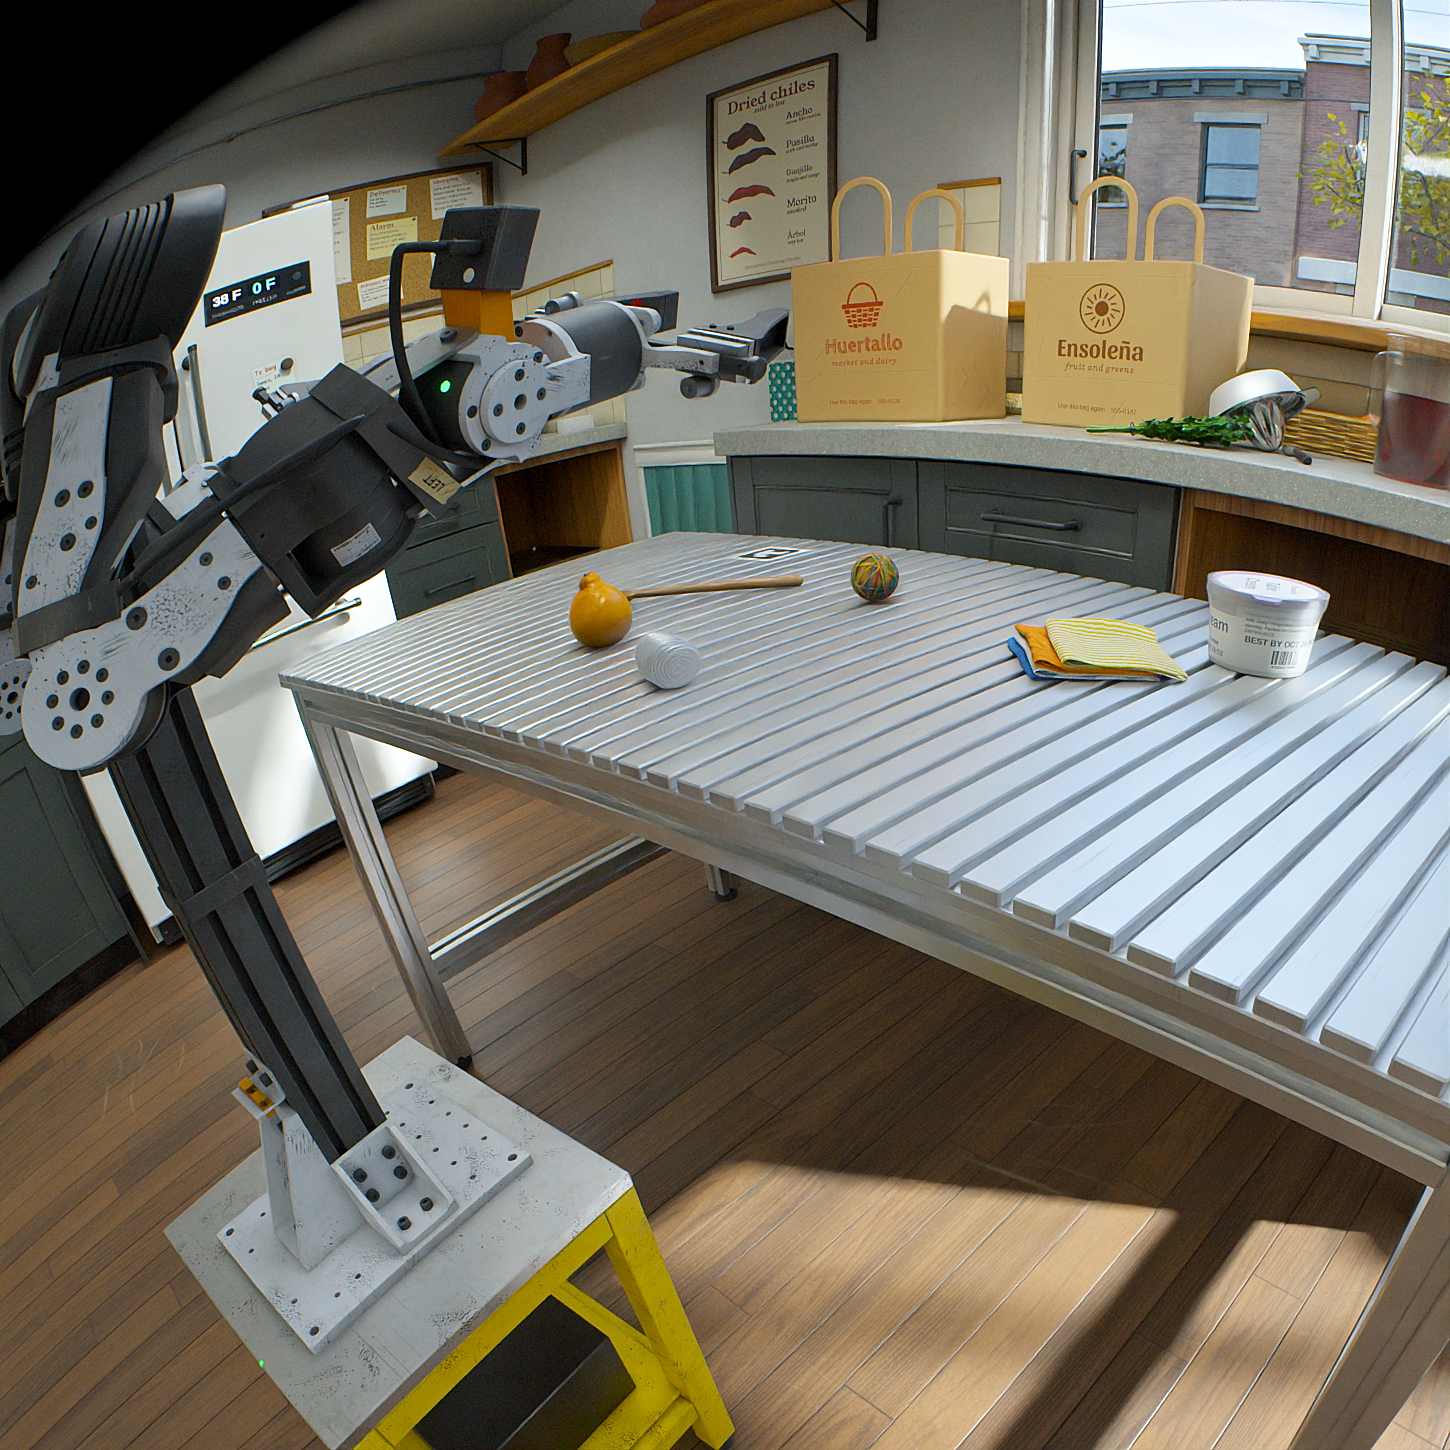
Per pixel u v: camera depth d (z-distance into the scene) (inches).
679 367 13.97
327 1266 25.84
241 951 20.02
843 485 51.89
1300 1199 53.85
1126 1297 49.03
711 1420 40.17
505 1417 32.60
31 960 61.45
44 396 6.07
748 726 26.99
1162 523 42.83
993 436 43.51
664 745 26.14
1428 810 24.13
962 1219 52.44
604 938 71.57
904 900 22.60
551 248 71.65
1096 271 39.94
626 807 27.93
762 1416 43.94
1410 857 22.04
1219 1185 54.48
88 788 57.58
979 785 23.83
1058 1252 50.98
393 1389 23.58
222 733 66.79
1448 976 18.45
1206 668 31.77
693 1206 52.73
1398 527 35.43
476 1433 32.08
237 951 19.91
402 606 79.10
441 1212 27.13
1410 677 33.19
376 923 74.68
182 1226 27.18
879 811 22.71
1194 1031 20.26
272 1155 25.06
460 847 83.89
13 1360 42.34
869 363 48.58
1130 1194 53.89
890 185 52.83
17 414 7.01
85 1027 66.26
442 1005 56.91
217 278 37.41
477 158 60.83
